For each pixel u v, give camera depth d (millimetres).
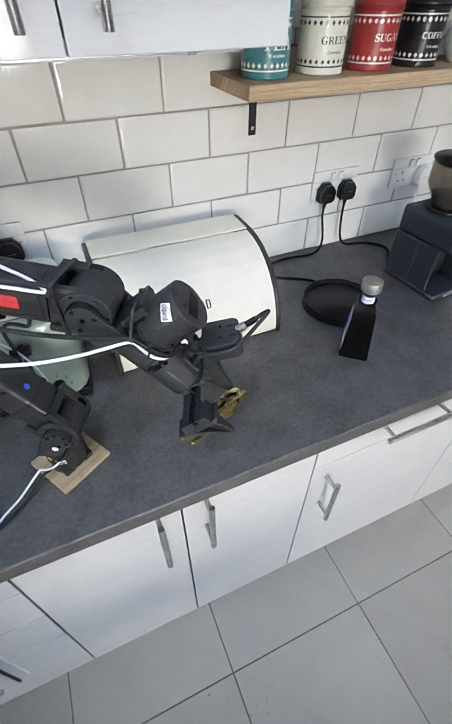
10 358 544
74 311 410
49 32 446
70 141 793
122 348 454
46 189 830
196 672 1174
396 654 1203
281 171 1022
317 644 1222
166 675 1169
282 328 938
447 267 1069
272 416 745
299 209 1119
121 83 766
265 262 880
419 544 1440
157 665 1186
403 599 1311
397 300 1020
